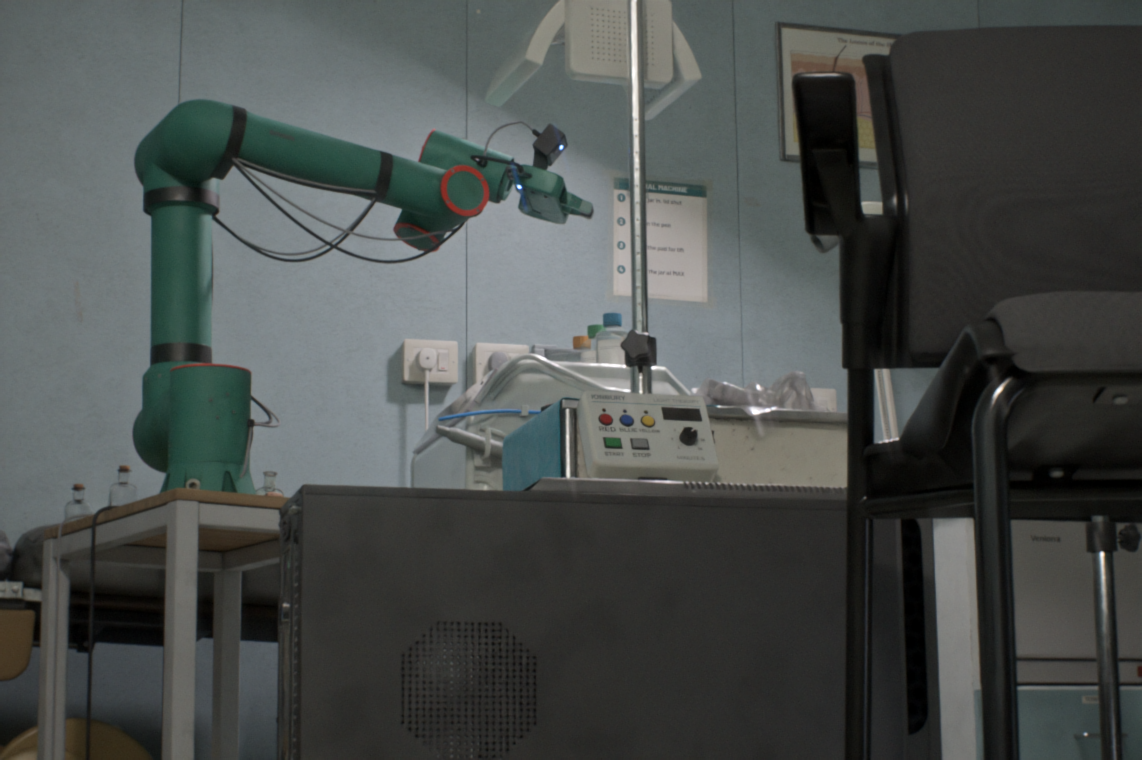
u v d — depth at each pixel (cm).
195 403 315.3
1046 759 435.0
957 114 190.8
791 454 343.1
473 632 202.9
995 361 146.6
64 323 441.8
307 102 465.3
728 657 208.7
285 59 465.8
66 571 325.7
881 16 507.9
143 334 445.8
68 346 441.1
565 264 474.1
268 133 329.0
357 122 467.5
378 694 199.5
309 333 455.4
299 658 199.0
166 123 330.4
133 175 451.7
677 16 493.3
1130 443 169.7
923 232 185.4
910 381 491.3
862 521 186.2
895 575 214.7
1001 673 139.2
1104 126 189.9
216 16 463.5
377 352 458.6
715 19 495.8
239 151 327.7
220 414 315.4
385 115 469.5
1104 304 147.7
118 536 305.0
